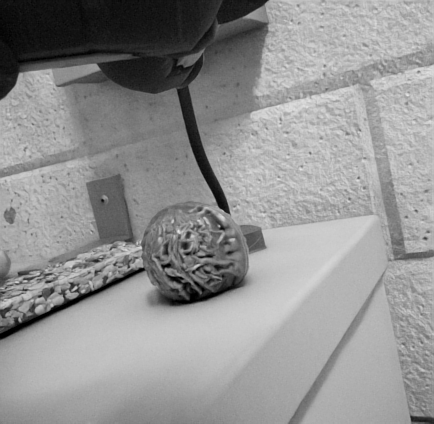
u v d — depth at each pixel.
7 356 0.179
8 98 0.445
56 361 0.162
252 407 0.133
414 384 0.335
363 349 0.237
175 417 0.110
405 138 0.305
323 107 0.324
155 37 0.051
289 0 0.318
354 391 0.218
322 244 0.235
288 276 0.196
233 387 0.126
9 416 0.129
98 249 0.279
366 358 0.239
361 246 0.239
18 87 0.437
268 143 0.346
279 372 0.149
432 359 0.327
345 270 0.214
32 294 0.214
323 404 0.187
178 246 0.183
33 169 0.453
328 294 0.193
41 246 0.466
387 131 0.309
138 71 0.074
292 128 0.336
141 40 0.051
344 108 0.318
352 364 0.221
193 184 0.379
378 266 0.260
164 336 0.162
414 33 0.291
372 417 0.235
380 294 0.276
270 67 0.333
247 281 0.203
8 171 0.467
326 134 0.327
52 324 0.206
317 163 0.333
